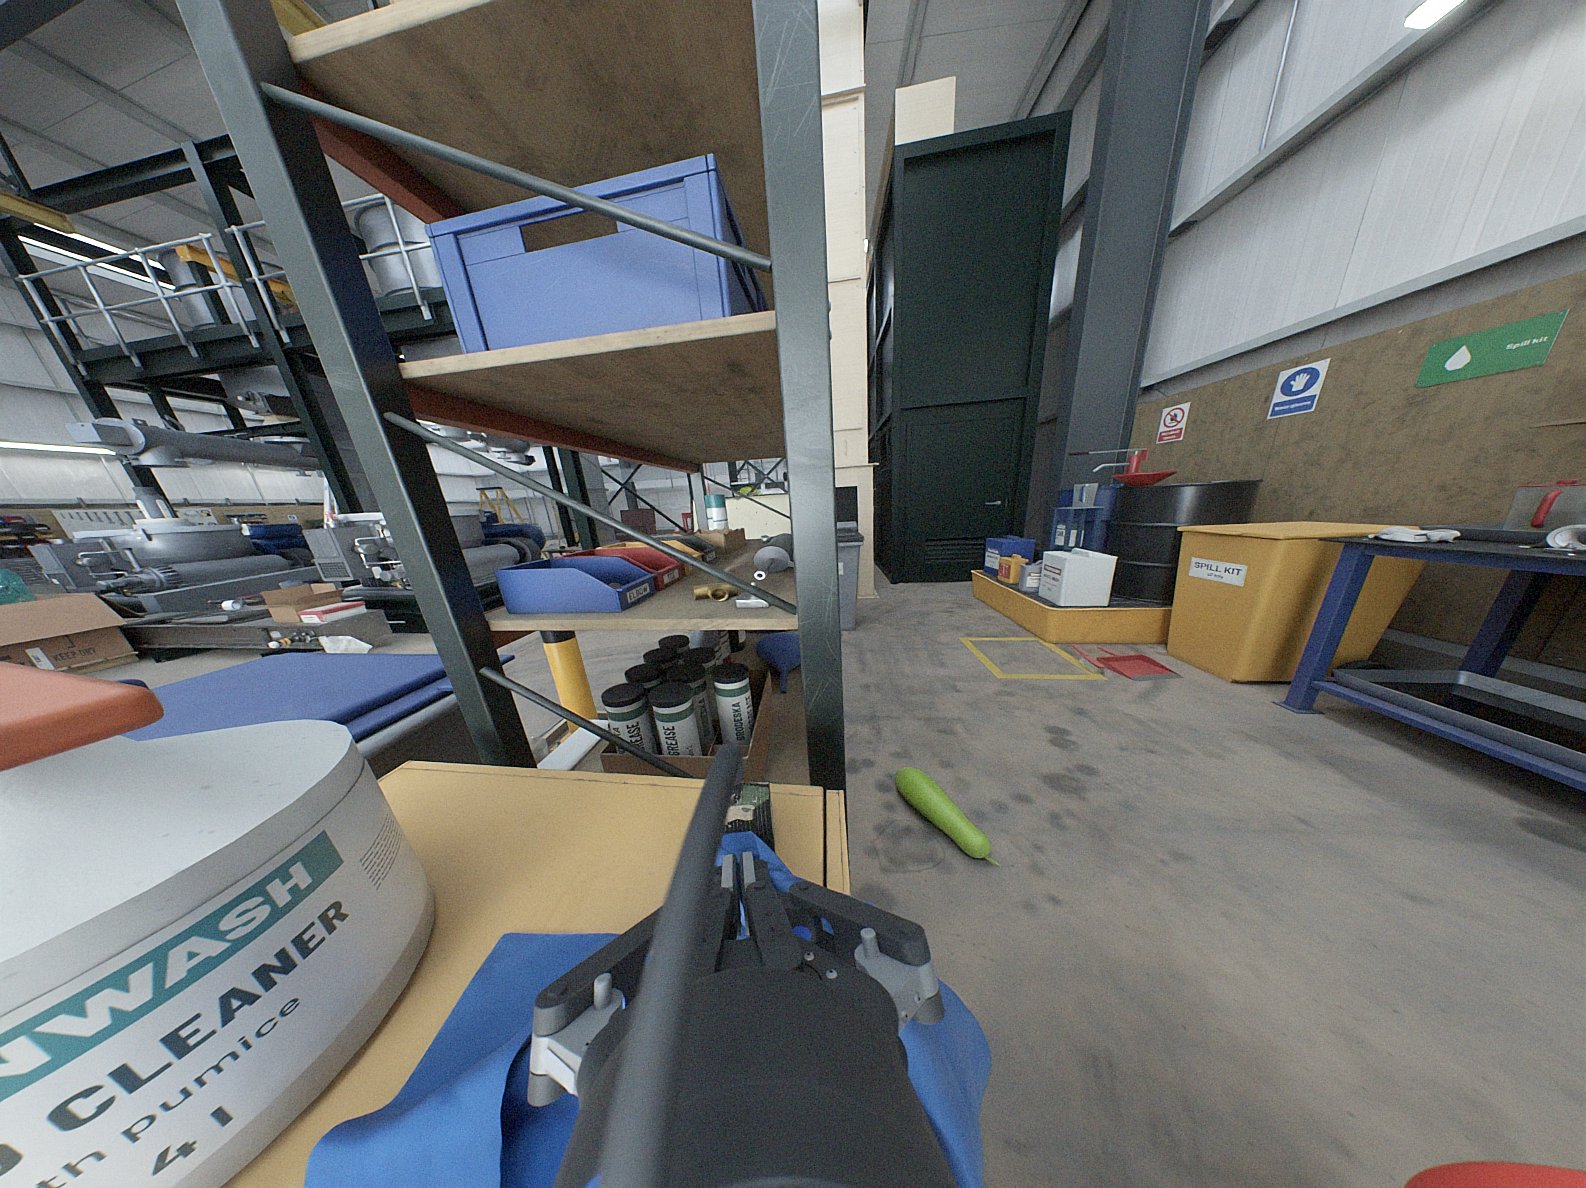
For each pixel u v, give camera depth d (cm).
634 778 35.8
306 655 71.7
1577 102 134.1
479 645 45.4
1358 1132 55.4
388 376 37.1
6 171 493.7
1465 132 157.2
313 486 1034.6
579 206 29.2
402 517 39.2
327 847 17.4
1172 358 291.3
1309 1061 62.4
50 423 684.9
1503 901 83.4
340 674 61.3
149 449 389.9
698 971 11.2
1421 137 168.5
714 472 1300.5
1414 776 118.3
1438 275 153.2
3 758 8.5
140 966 12.5
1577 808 104.3
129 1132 12.6
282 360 436.6
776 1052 7.1
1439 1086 59.1
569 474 429.4
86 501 704.4
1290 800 112.2
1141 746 138.8
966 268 325.7
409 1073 17.4
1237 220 242.6
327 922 17.0
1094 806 114.1
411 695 56.5
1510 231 148.1
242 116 29.6
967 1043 23.3
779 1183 5.2
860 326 314.4
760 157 42.5
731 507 369.9
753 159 42.7
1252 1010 68.7
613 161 41.9
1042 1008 70.6
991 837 105.9
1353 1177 51.9
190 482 833.6
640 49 31.9
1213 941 79.2
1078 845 102.1
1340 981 71.9
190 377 515.1
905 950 12.3
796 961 11.2
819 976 11.4
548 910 24.3
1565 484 114.4
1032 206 307.1
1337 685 145.4
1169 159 262.0
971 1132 18.2
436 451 1369.6
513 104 35.5
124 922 12.3
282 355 434.6
